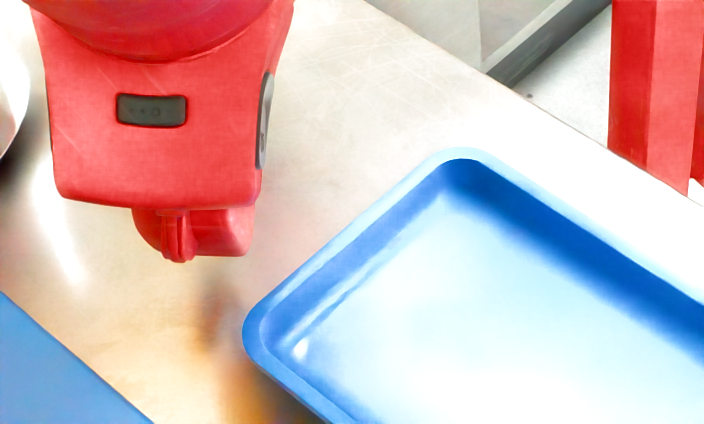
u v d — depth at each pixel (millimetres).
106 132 502
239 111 499
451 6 1594
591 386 585
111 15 414
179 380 609
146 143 502
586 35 1961
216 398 602
